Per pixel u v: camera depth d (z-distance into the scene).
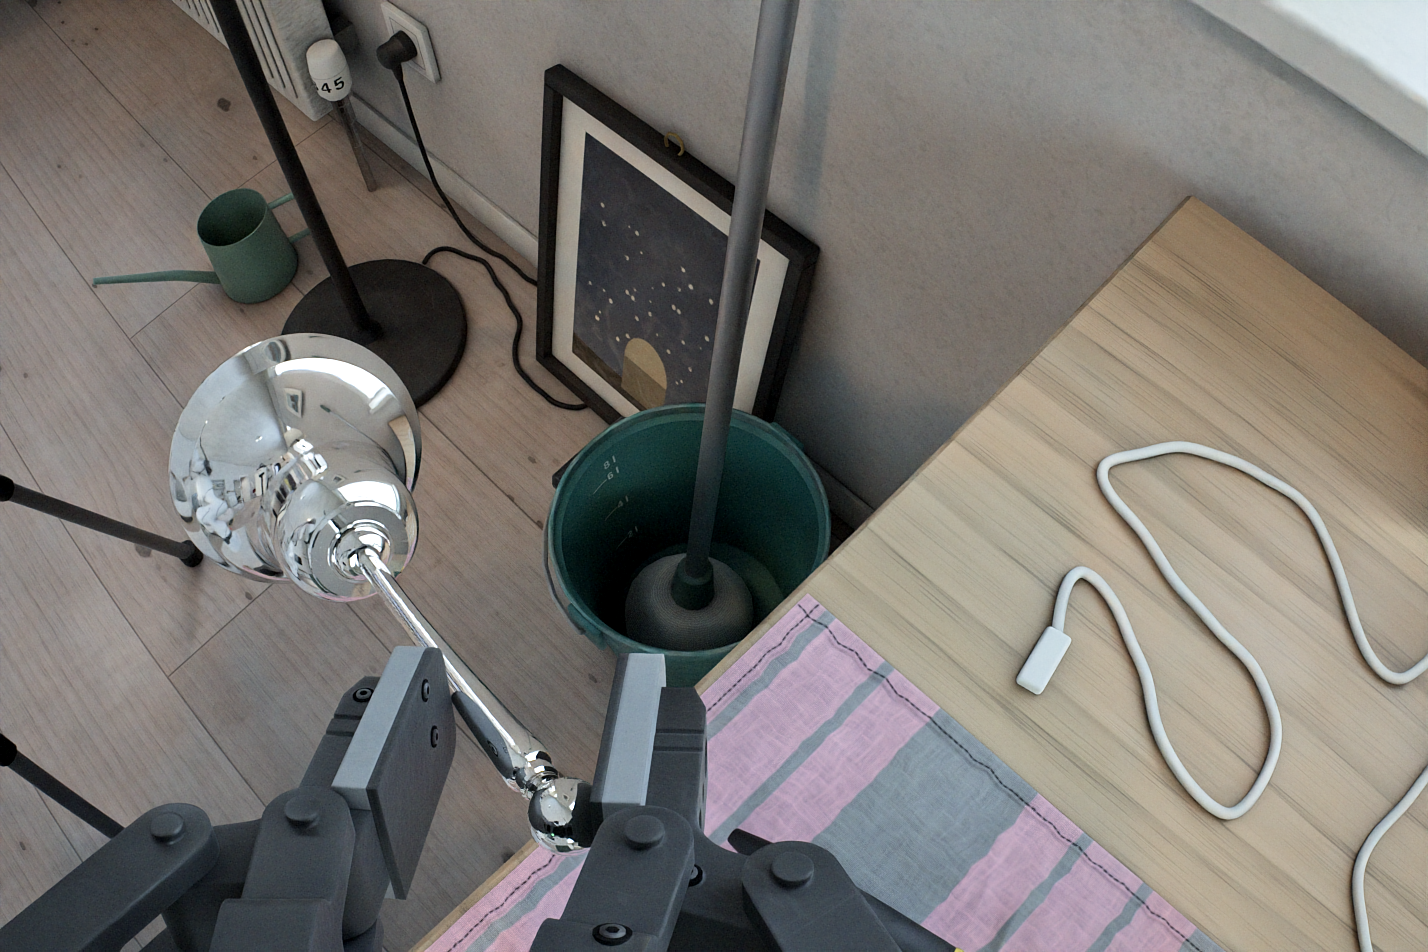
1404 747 0.452
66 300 1.506
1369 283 0.573
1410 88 0.451
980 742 0.460
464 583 1.297
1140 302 0.563
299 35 1.336
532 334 1.455
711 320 1.137
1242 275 0.572
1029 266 0.793
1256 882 0.428
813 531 1.100
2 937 0.118
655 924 0.128
